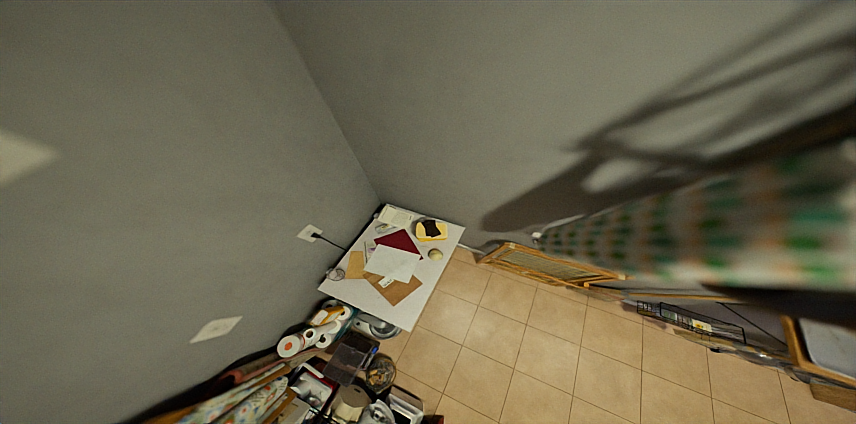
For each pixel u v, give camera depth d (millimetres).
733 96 309
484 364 1388
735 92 304
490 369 1372
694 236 306
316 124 683
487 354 1417
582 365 1355
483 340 1462
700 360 1333
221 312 713
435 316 1563
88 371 467
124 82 328
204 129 441
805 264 226
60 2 260
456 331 1502
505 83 411
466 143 608
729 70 286
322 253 1114
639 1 260
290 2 417
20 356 370
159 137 389
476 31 350
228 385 859
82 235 365
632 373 1318
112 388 527
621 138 428
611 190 571
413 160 802
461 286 1671
